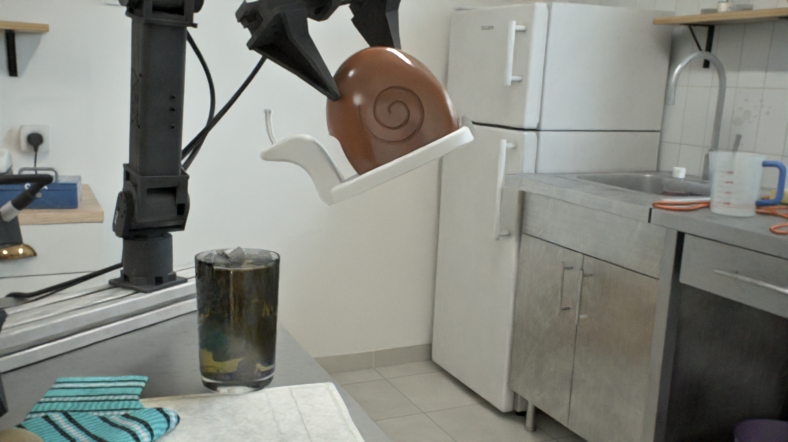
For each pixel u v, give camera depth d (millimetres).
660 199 2064
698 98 2631
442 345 3088
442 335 3084
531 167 2550
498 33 2621
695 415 2147
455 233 2950
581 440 2624
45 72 2473
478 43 2739
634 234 2087
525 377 2585
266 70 2760
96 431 665
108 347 888
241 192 2812
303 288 2990
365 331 3143
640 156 2732
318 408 743
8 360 807
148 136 909
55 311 879
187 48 2634
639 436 2110
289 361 864
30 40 2439
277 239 2905
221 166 2762
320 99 2865
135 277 971
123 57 2557
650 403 1996
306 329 3031
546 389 2482
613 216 2158
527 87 2487
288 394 772
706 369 2128
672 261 1903
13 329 816
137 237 977
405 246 3141
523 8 2486
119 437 642
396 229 3108
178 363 847
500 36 2611
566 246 2353
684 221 1824
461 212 2901
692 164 2666
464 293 2910
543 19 2454
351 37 2867
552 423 2742
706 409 2160
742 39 2466
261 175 2830
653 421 1990
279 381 808
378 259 3101
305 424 708
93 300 924
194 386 788
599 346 2238
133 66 905
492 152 2688
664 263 1927
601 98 2611
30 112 2478
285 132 2835
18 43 2427
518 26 2464
